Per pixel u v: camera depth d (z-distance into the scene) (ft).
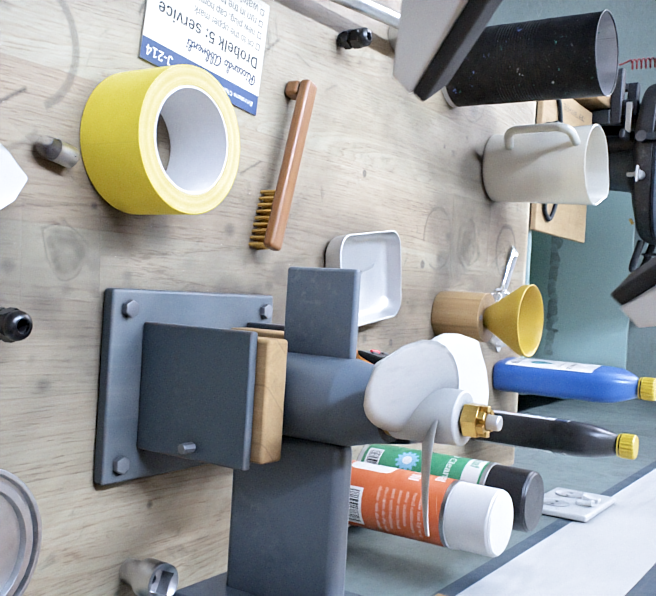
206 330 2.043
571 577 2.870
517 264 4.440
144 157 1.919
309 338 2.130
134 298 2.132
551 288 8.843
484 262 4.072
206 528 2.471
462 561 2.971
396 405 1.856
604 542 3.322
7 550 1.649
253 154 2.560
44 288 1.948
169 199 1.992
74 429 2.044
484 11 0.300
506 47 3.387
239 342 1.985
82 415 2.063
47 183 1.941
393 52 3.235
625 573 2.949
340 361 2.046
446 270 3.725
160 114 2.227
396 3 3.234
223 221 2.460
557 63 3.280
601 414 7.281
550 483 4.352
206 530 2.471
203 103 2.121
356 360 2.056
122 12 2.100
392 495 2.741
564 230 6.443
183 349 2.082
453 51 0.318
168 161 2.261
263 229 2.552
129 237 2.159
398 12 2.983
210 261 2.422
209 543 2.485
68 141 1.984
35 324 1.933
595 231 8.609
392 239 3.192
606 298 8.528
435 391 1.913
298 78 2.731
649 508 3.938
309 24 2.766
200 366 2.050
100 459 2.082
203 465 2.445
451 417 1.856
